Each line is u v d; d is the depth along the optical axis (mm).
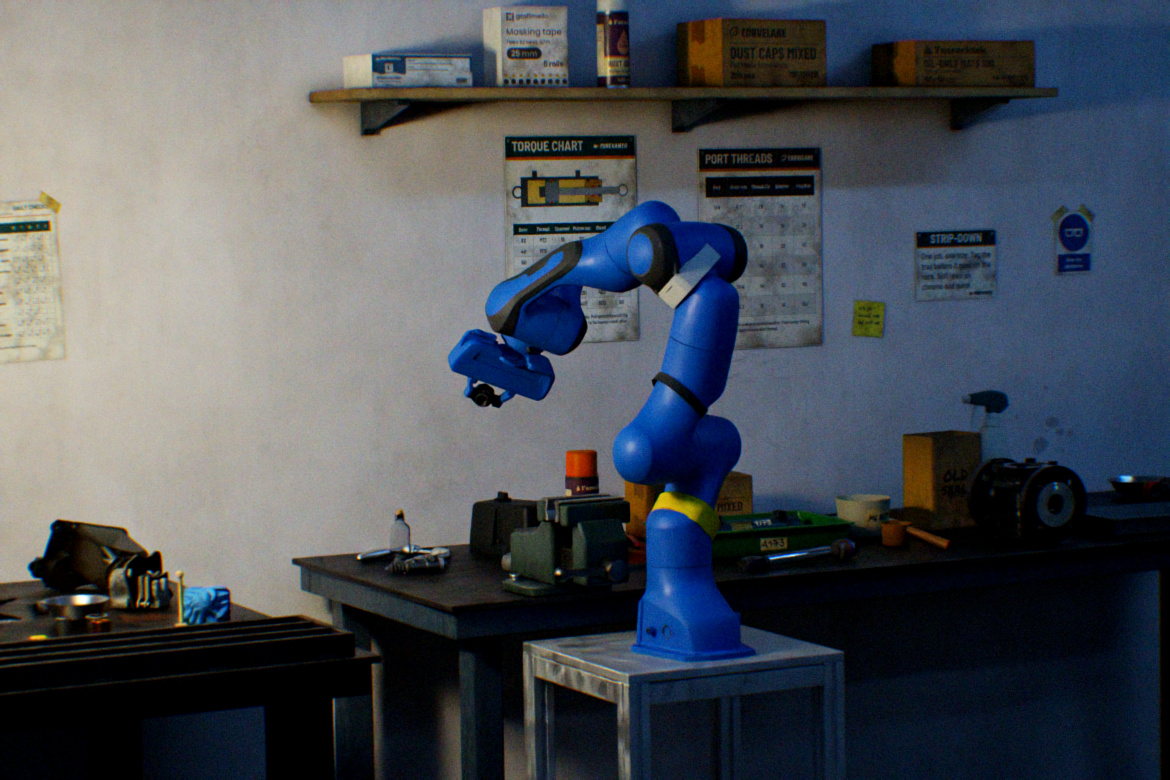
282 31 5468
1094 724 6465
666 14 5853
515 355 5135
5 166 5232
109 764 5185
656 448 4634
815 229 6045
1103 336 6416
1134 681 6512
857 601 6150
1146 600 6515
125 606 4838
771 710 6064
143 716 4168
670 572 4697
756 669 4603
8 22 5220
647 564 4740
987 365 6273
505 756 5776
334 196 5536
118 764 5193
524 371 5145
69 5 5271
